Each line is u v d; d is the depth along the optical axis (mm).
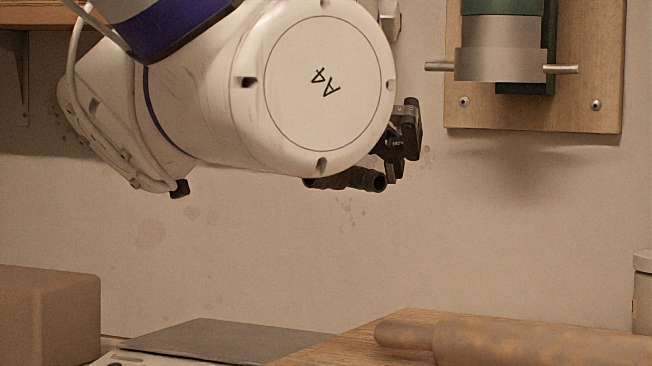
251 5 646
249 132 635
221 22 645
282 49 635
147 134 753
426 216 1456
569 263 1383
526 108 1373
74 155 1680
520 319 1413
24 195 1724
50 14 1431
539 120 1368
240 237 1572
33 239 1722
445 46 1411
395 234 1475
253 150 642
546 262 1395
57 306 1423
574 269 1381
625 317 1359
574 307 1384
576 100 1348
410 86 1453
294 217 1535
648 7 1324
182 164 783
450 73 1410
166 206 1619
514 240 1410
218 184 1581
